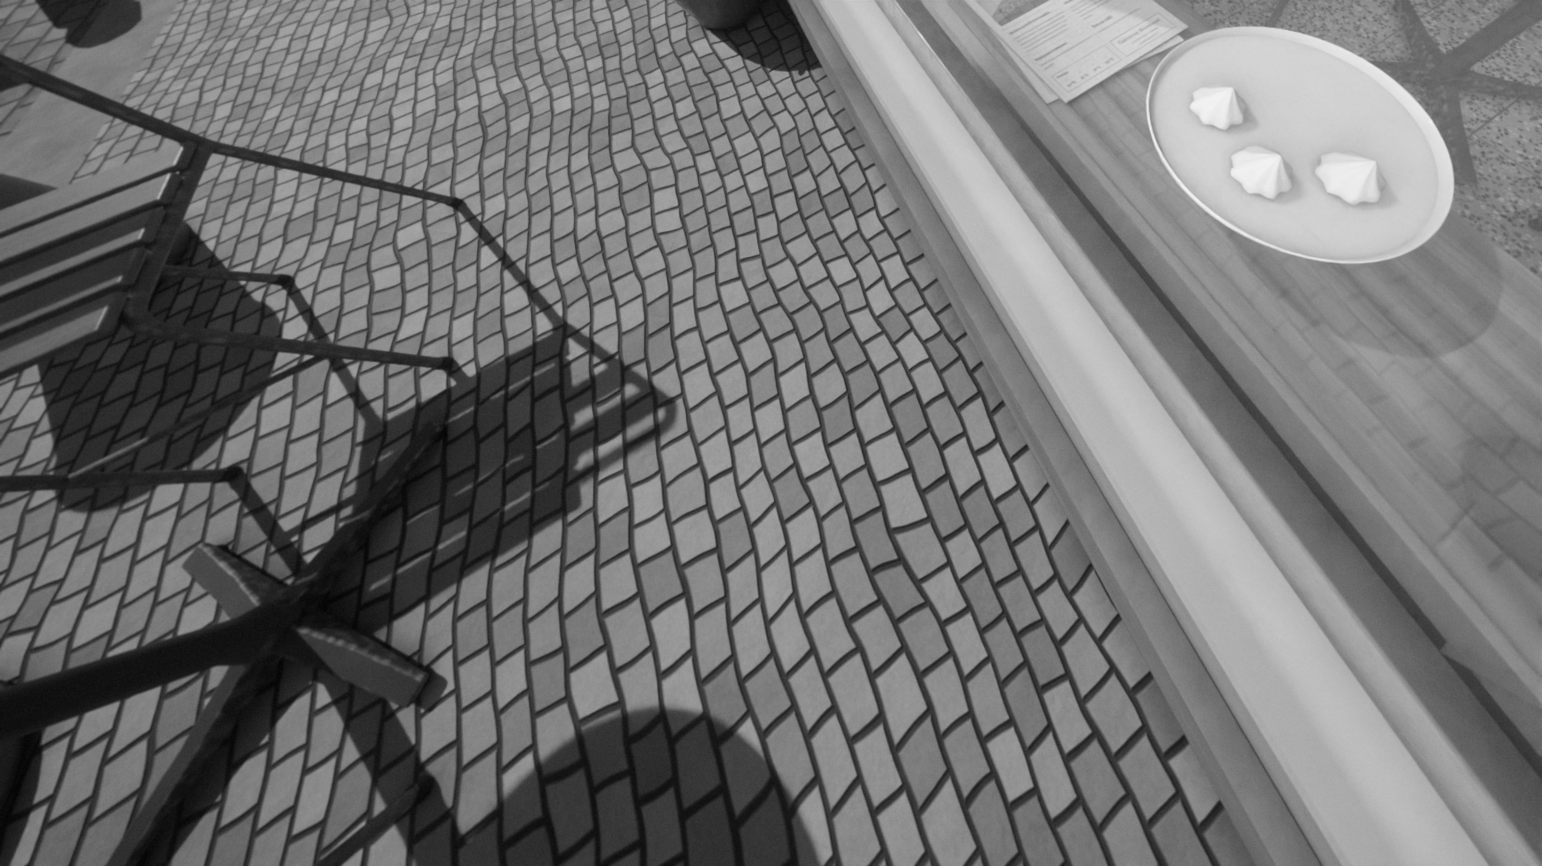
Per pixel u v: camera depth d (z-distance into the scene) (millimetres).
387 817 612
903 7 570
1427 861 265
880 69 621
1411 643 259
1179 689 371
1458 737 240
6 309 621
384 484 836
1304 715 297
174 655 629
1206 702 366
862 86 733
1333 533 285
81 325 601
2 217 707
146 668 607
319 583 763
